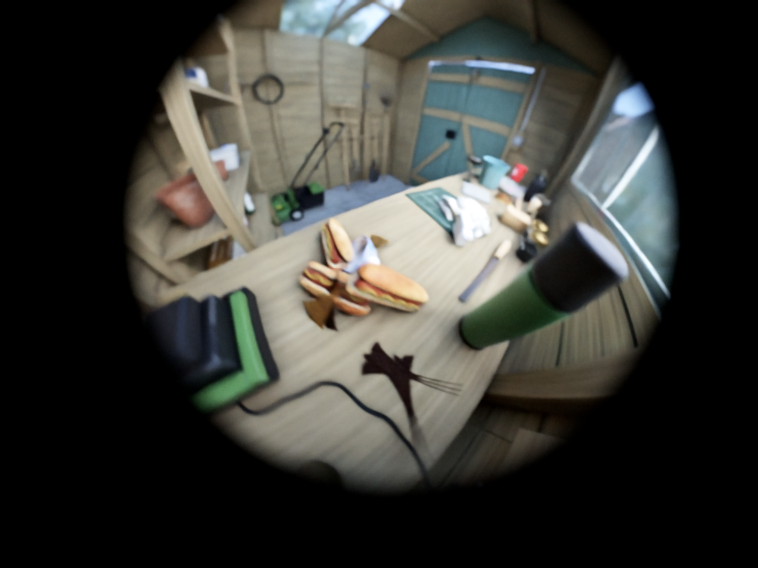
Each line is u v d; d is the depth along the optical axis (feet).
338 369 0.578
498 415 0.436
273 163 4.717
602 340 0.298
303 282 0.802
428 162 7.034
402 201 1.868
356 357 0.643
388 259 1.187
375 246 1.242
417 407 0.483
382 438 0.360
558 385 0.267
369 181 8.387
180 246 0.676
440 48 4.086
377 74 5.244
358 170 7.859
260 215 2.867
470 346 0.723
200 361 0.232
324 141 5.661
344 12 2.144
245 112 3.108
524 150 3.937
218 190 0.768
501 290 0.591
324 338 0.685
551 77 2.419
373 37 3.667
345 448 0.303
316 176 6.379
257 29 1.869
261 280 0.839
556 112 2.781
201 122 1.625
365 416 0.429
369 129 6.824
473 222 1.607
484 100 4.165
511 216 1.715
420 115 6.176
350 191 7.303
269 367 0.436
